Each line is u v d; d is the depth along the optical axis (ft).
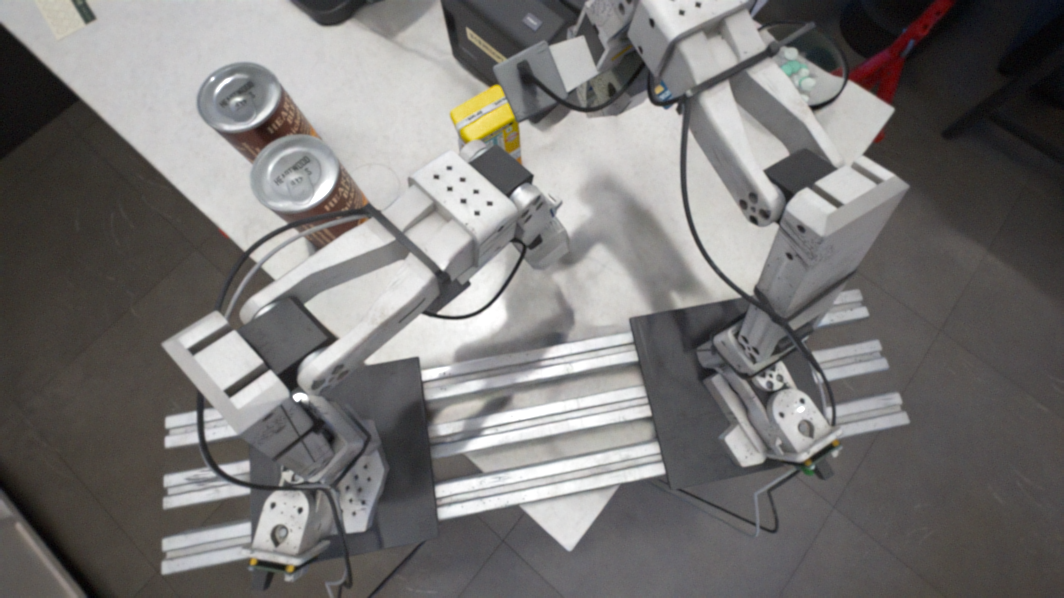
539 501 1.430
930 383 4.536
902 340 4.652
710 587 4.031
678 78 0.799
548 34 1.440
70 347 4.545
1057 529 4.181
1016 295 4.796
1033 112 5.426
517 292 1.614
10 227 4.889
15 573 3.494
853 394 4.500
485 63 1.696
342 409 1.168
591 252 1.657
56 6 1.937
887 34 5.247
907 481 4.285
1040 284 4.832
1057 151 4.695
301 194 1.302
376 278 1.622
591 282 1.627
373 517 1.303
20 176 5.056
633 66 1.019
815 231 0.677
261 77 1.409
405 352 1.552
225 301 4.691
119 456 4.272
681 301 1.611
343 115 1.803
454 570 4.047
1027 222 5.029
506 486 1.364
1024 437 4.403
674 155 1.770
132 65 1.860
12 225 4.895
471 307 1.597
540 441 1.479
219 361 0.601
